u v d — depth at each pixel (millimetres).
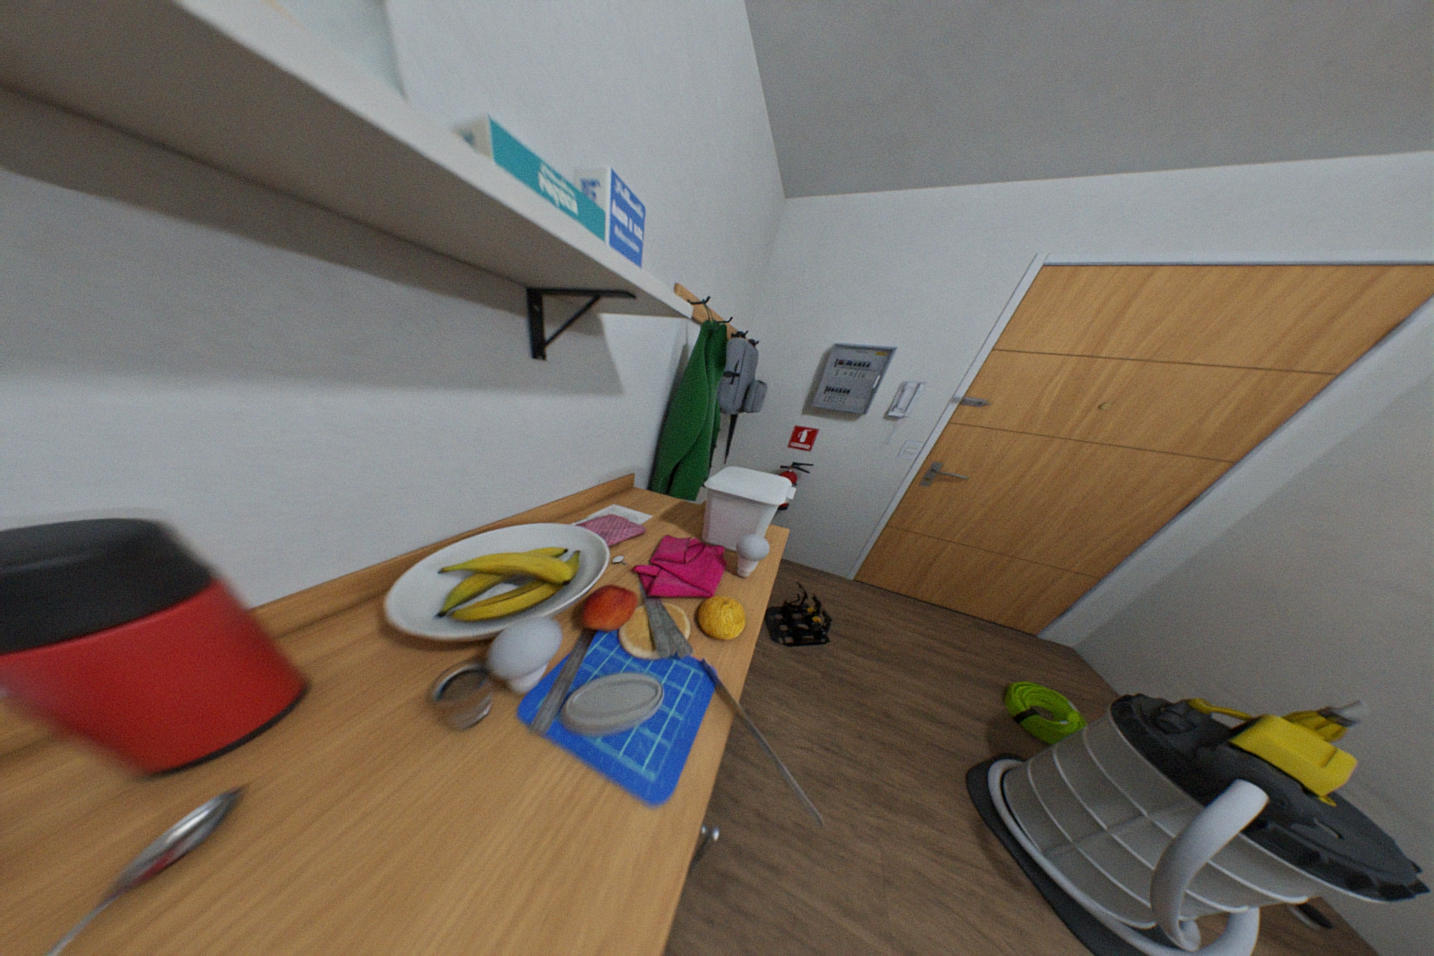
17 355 175
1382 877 400
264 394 256
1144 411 1028
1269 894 462
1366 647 748
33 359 179
